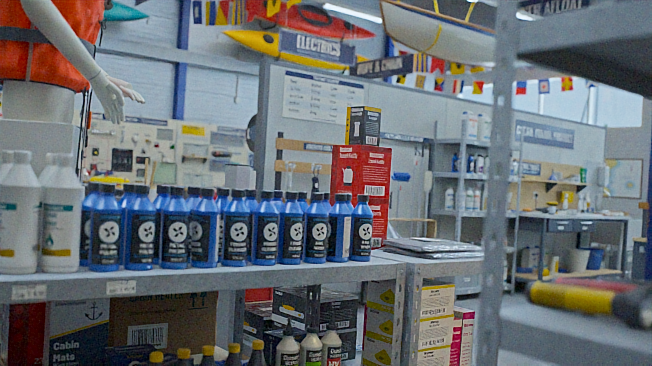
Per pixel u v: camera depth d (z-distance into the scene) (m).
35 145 1.656
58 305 1.789
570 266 7.516
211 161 11.375
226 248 1.636
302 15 12.075
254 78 12.238
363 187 2.219
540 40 0.859
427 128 6.476
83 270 1.432
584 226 7.095
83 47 1.608
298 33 9.607
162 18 11.043
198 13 10.768
